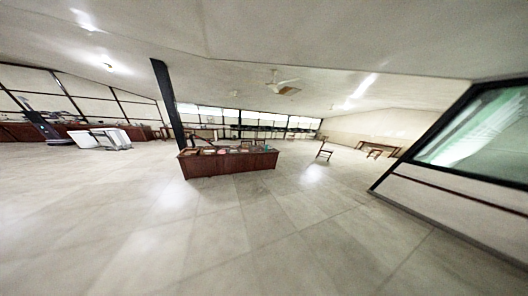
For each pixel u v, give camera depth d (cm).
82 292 70.6
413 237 124.4
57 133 311.3
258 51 143.7
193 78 259.2
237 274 84.1
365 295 78.5
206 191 174.3
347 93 310.4
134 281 76.8
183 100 426.9
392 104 384.2
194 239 105.6
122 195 153.1
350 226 132.2
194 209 139.3
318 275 87.0
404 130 454.0
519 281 92.8
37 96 327.6
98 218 118.7
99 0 102.4
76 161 237.6
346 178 254.5
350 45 105.7
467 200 121.9
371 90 228.6
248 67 204.7
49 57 194.4
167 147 383.1
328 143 731.9
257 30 112.5
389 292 80.8
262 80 263.7
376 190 194.0
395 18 77.4
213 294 73.8
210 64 206.9
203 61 198.8
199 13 107.4
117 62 205.2
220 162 202.0
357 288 81.6
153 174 210.5
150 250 94.7
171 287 75.4
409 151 156.3
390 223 140.8
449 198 131.6
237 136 630.6
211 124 543.3
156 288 74.5
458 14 68.4
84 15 120.5
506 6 61.0
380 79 154.8
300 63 148.6
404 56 104.4
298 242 110.0
